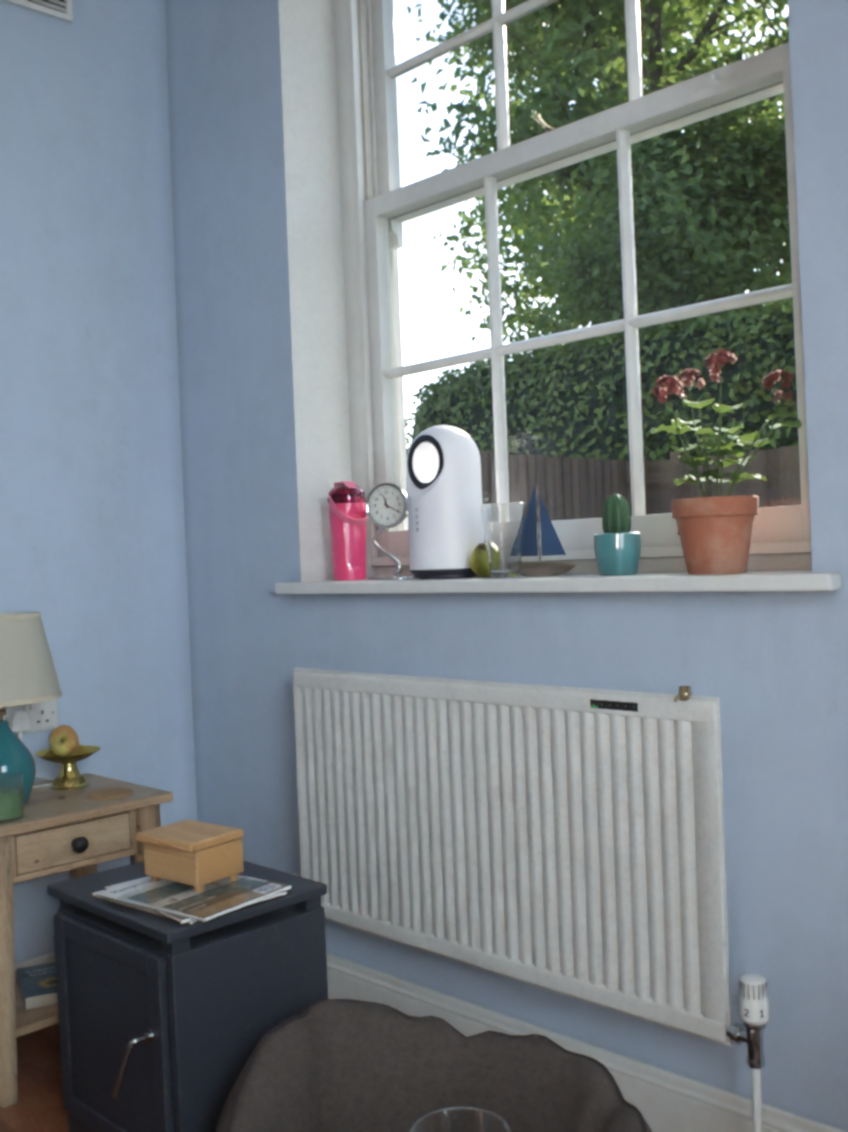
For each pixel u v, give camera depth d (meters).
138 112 2.954
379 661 2.490
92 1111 1.975
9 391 2.684
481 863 2.185
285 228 2.677
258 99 2.736
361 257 2.750
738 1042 1.791
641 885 1.921
